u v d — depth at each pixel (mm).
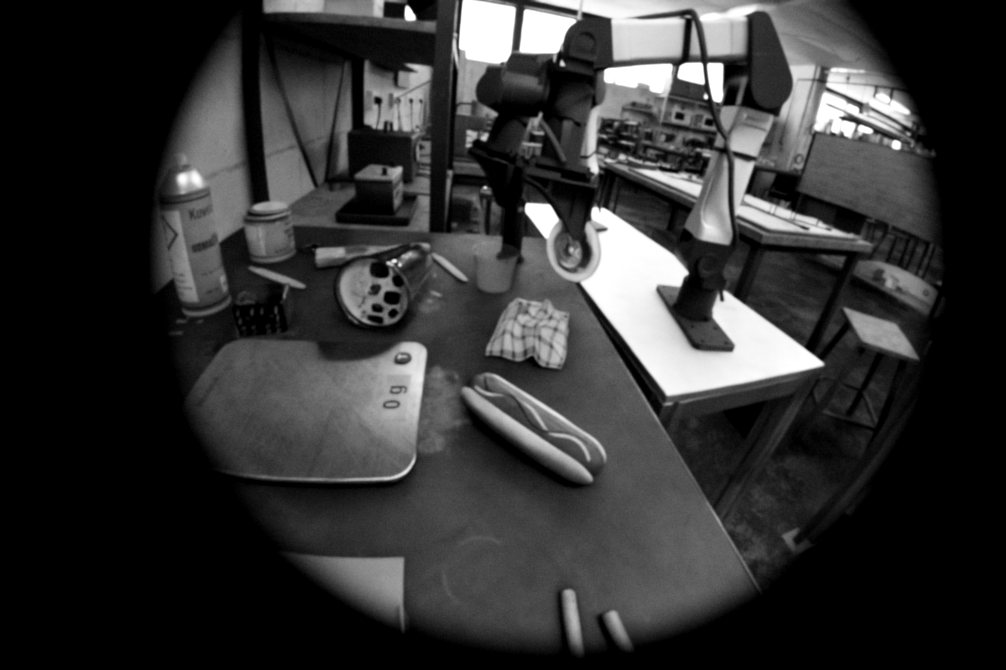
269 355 331
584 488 277
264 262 532
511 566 214
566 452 277
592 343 468
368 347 371
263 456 232
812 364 513
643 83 7327
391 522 228
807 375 512
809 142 7355
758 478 1253
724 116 492
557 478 282
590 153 932
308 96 939
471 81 6581
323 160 1107
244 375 299
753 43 406
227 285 418
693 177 2691
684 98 7229
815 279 3512
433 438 301
